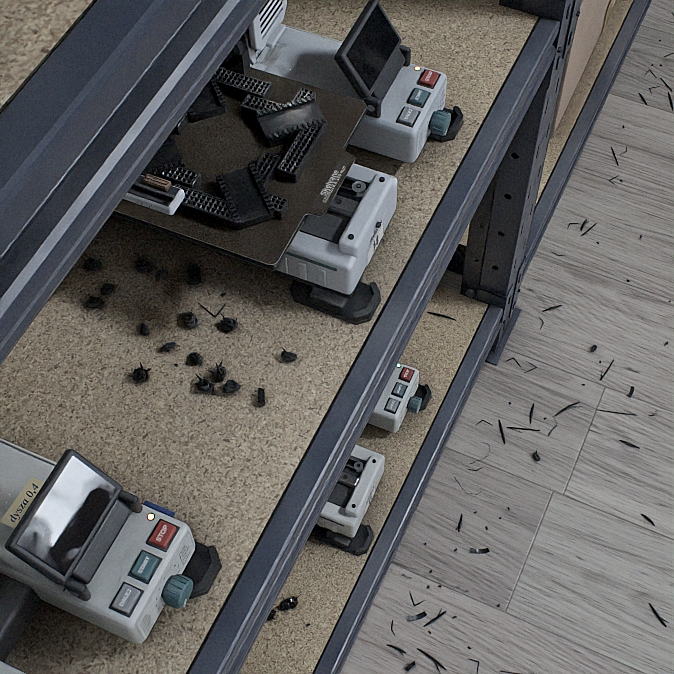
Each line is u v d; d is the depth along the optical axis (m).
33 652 0.767
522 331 1.672
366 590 1.324
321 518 1.326
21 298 0.334
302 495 0.825
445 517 1.512
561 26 1.105
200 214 0.851
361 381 0.877
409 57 0.981
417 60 1.071
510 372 1.633
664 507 1.514
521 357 1.647
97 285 0.934
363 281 0.931
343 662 1.316
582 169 1.842
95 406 0.871
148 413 0.867
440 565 1.475
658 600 1.444
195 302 0.923
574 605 1.442
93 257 0.950
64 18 0.349
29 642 0.770
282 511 0.818
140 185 0.778
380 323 0.906
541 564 1.473
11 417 0.867
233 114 0.914
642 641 1.415
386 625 1.433
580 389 1.616
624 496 1.524
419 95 0.966
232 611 0.778
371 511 1.381
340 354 0.893
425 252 0.944
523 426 1.585
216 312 0.917
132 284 0.934
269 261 0.832
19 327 0.339
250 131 0.904
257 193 0.857
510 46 1.079
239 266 0.942
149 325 0.911
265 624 1.306
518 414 1.596
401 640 1.422
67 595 0.733
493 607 1.443
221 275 0.937
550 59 1.119
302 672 1.275
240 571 0.796
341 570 1.340
